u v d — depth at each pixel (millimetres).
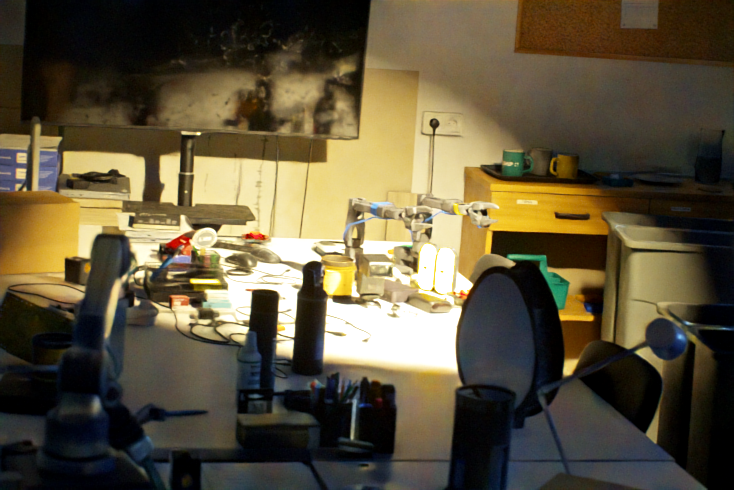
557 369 3997
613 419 4257
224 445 3783
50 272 5269
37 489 2798
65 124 6328
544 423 4183
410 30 6883
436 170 7003
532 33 6956
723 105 7161
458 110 6974
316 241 6147
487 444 3551
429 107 6952
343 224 6931
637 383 4395
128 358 4415
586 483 3278
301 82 6433
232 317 4923
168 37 6310
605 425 4202
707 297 5861
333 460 3802
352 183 6917
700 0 7050
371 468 3764
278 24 6364
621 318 5951
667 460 3964
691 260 5836
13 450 3496
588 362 4660
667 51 7065
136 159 6758
